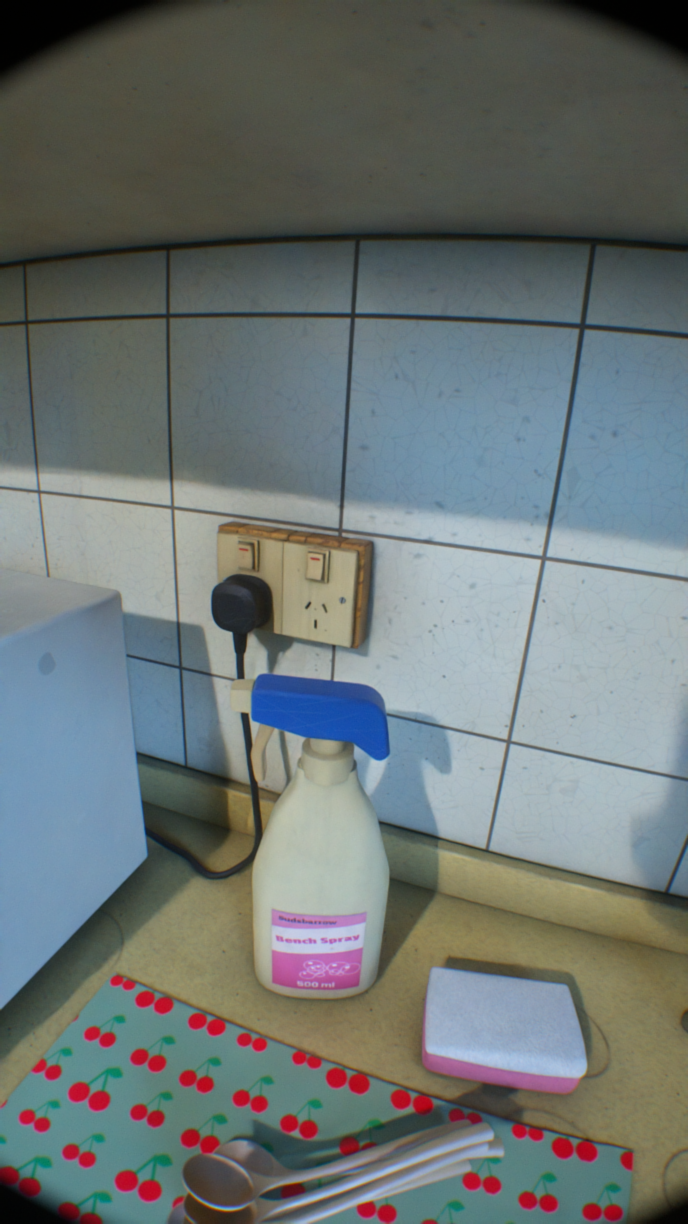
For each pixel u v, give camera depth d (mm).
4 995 356
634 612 393
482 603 425
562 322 348
